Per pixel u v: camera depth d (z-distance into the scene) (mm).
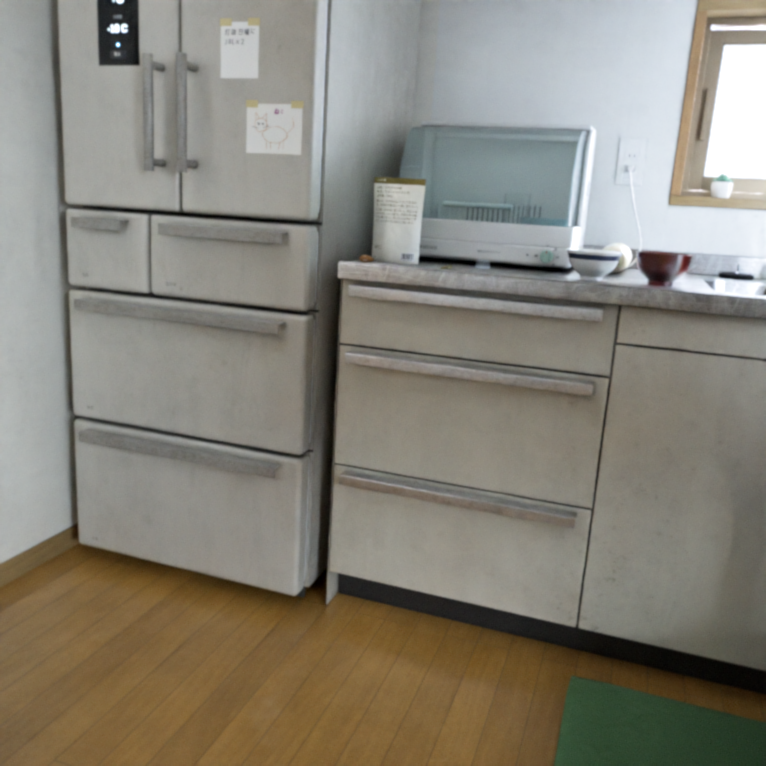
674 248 1992
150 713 1426
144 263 1737
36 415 1881
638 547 1561
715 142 2006
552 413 1564
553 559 1628
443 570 1723
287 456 1726
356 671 1593
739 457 1458
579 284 1469
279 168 1576
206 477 1801
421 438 1674
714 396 1451
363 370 1688
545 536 1624
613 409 1520
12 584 1853
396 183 1686
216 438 1770
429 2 2076
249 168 1599
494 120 2079
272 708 1461
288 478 1724
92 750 1323
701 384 1454
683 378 1463
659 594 1566
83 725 1383
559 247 1695
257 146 1582
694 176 2032
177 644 1649
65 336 1940
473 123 1875
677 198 1957
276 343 1663
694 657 1634
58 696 1457
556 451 1577
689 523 1516
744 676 1606
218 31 1559
